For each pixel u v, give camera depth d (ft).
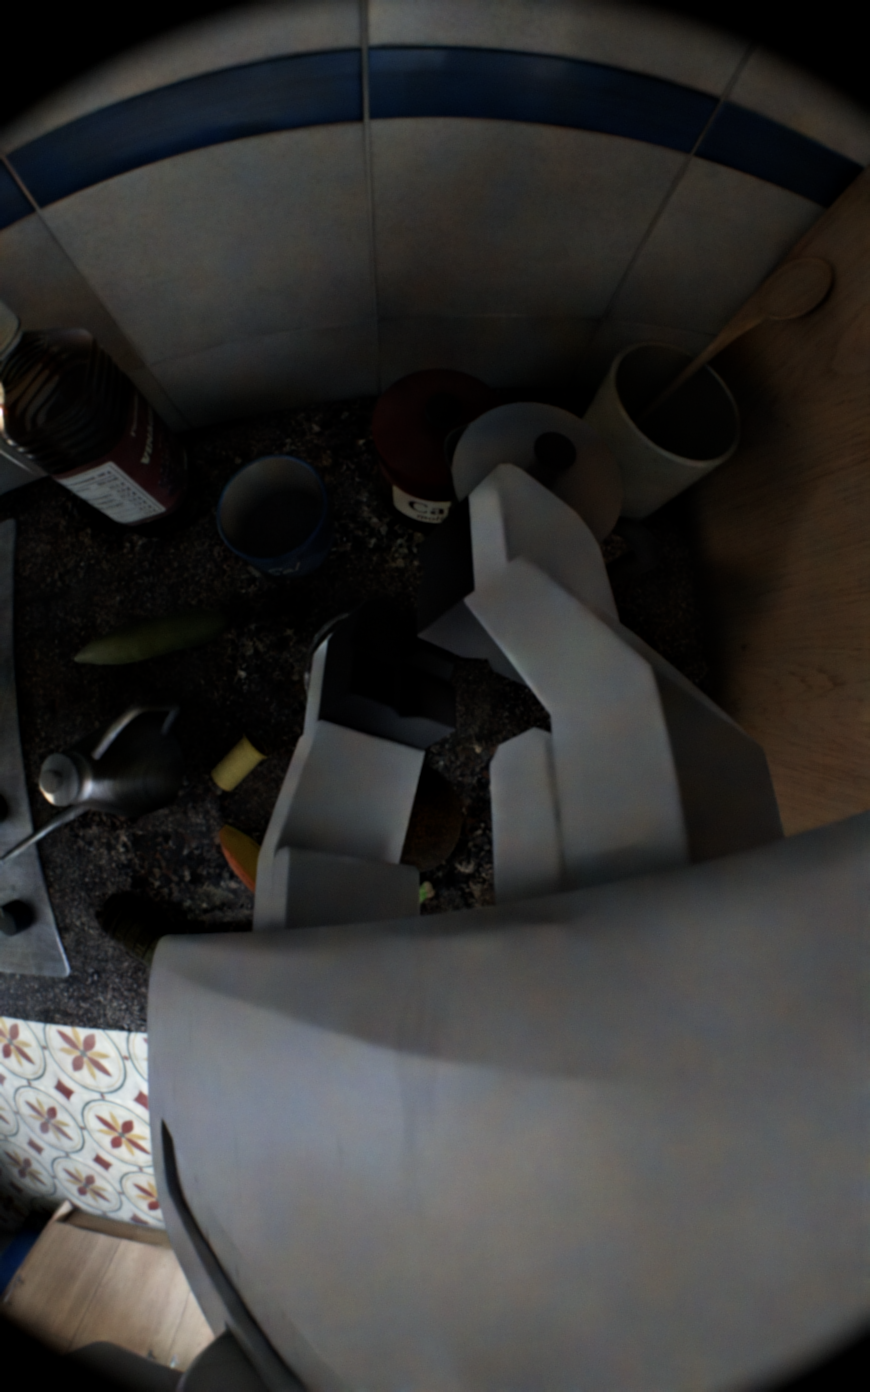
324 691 0.231
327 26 0.276
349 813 0.238
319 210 0.700
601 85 0.412
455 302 1.068
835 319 0.723
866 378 0.714
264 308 0.969
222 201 0.610
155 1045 0.269
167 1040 0.235
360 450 1.443
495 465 0.803
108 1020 1.381
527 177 0.660
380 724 0.233
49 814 1.364
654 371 1.130
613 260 0.909
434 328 1.170
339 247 0.820
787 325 0.875
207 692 1.413
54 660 1.362
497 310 1.112
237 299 0.911
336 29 0.285
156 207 0.566
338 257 0.851
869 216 0.481
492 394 1.105
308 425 1.427
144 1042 4.224
